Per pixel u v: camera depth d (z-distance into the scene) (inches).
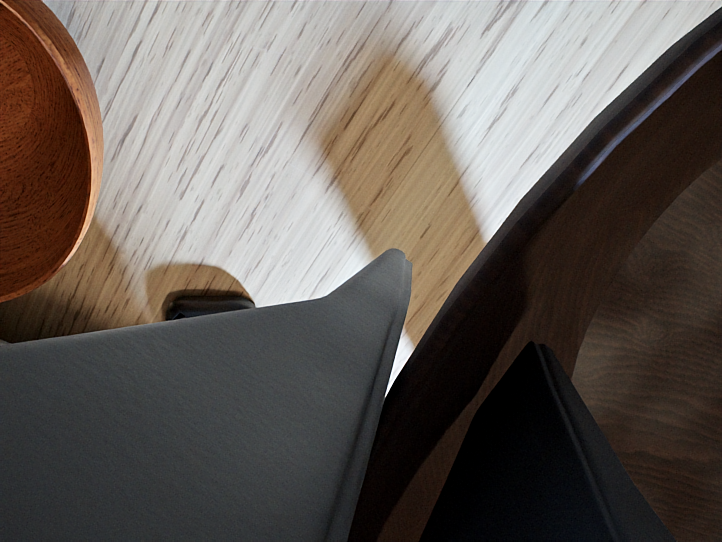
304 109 10.33
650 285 4.46
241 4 9.50
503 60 9.80
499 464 3.05
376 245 11.53
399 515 3.54
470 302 2.21
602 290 4.45
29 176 10.32
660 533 2.26
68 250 9.21
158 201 11.23
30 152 10.27
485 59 9.81
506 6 9.37
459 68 9.90
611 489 2.36
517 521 2.65
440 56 9.82
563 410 2.88
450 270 11.73
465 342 3.05
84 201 9.20
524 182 10.82
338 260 11.71
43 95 9.85
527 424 3.03
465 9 9.43
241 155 10.76
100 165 8.69
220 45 9.83
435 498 3.92
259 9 9.53
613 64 9.73
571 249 3.62
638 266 4.39
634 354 4.69
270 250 11.65
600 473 2.44
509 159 10.63
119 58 9.95
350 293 2.56
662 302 4.51
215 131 10.56
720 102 3.33
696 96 2.99
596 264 4.15
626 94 2.04
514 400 3.30
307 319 2.16
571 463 2.54
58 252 9.46
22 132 10.25
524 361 3.47
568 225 3.25
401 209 11.16
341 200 11.12
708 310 4.55
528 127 10.33
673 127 3.22
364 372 2.07
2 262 10.11
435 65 9.89
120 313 12.48
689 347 4.68
